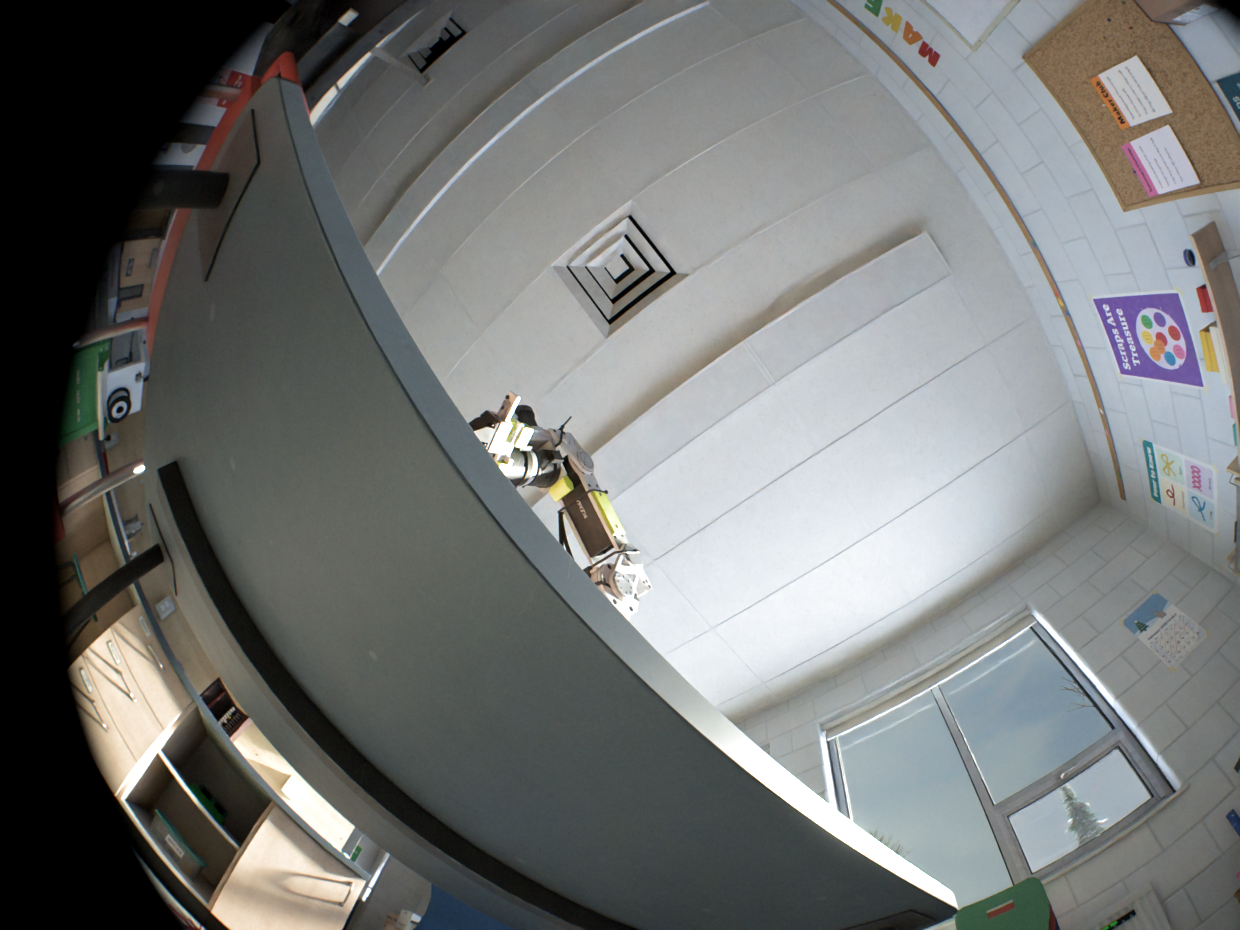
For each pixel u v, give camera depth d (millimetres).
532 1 1096
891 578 2675
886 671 2687
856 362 2195
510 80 1423
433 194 1673
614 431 2340
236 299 105
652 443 2319
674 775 218
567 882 307
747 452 2385
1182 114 366
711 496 2481
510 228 1867
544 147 1675
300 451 146
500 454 498
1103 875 860
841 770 2372
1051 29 491
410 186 1616
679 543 2590
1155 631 1505
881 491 2463
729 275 2028
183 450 137
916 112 1544
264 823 510
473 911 458
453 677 197
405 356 147
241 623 186
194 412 127
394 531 163
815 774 2302
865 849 273
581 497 669
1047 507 2488
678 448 2330
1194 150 433
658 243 1968
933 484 2443
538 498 2487
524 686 195
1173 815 820
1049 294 1794
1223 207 487
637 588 677
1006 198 1539
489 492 166
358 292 125
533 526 183
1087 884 878
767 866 268
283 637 201
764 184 1830
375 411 142
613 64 1461
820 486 2455
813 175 1803
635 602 620
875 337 2141
